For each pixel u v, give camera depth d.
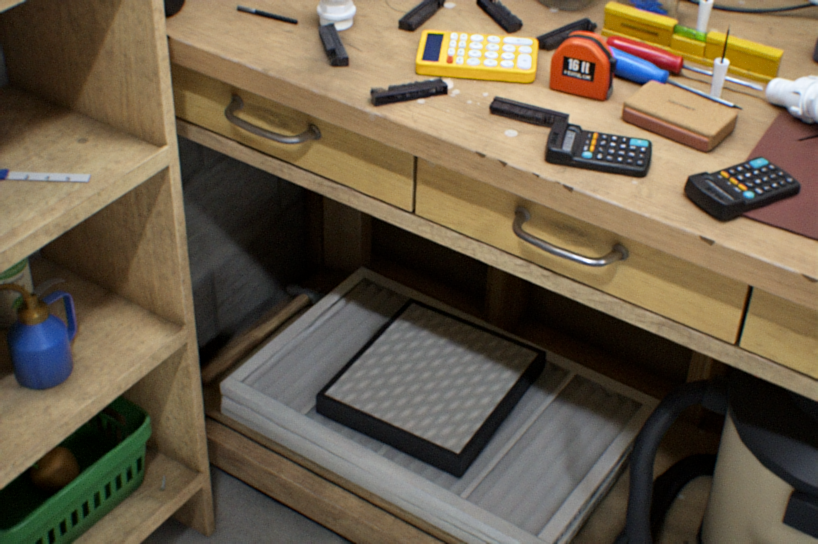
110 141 1.659
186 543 2.098
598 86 1.506
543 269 1.541
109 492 1.976
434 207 1.591
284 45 1.605
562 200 1.390
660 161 1.419
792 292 1.283
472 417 2.058
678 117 1.444
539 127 1.468
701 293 1.424
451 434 2.026
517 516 1.954
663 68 1.566
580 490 1.992
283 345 2.241
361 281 2.395
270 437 2.148
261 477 2.138
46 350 1.684
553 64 1.514
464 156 1.438
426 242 2.576
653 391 2.363
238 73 1.579
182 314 1.818
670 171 1.403
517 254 1.552
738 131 1.474
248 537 2.112
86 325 1.830
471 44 1.583
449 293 2.573
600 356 2.436
